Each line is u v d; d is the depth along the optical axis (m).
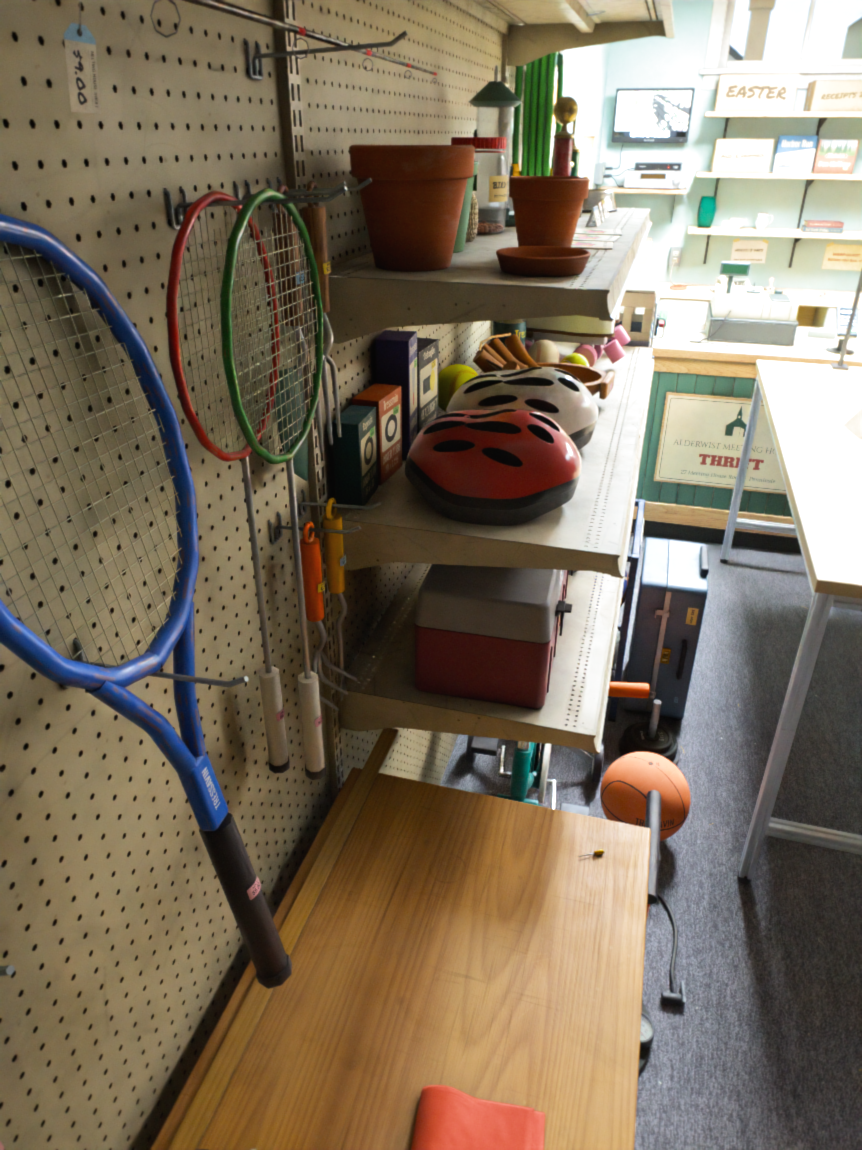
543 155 2.042
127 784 0.767
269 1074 0.912
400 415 1.267
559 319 1.845
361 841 1.216
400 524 1.116
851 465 2.189
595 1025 0.964
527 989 1.005
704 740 2.556
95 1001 0.763
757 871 2.099
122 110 0.632
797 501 1.970
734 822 2.250
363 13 1.057
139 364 0.644
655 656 2.523
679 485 3.688
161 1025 0.895
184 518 0.684
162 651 0.633
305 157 0.925
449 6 1.411
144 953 0.839
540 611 1.154
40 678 0.630
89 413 0.643
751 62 4.492
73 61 0.448
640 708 2.632
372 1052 0.935
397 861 1.182
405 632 1.427
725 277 4.782
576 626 1.446
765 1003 1.778
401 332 1.290
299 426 0.921
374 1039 0.948
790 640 3.066
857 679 2.846
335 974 1.022
